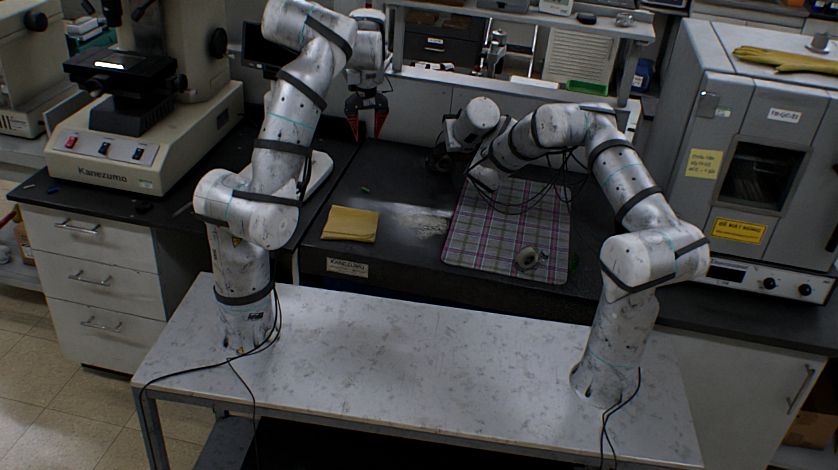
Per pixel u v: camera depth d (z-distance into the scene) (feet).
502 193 7.347
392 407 4.949
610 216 7.171
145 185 6.635
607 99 7.658
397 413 4.907
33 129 7.544
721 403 6.371
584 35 16.205
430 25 16.783
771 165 6.885
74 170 6.711
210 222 4.689
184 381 4.980
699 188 5.674
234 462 6.538
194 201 4.695
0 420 7.542
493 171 6.188
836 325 5.969
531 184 7.564
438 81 7.682
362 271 6.330
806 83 5.240
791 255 5.838
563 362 5.481
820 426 7.219
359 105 6.454
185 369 5.077
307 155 4.622
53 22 7.773
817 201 5.530
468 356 5.448
